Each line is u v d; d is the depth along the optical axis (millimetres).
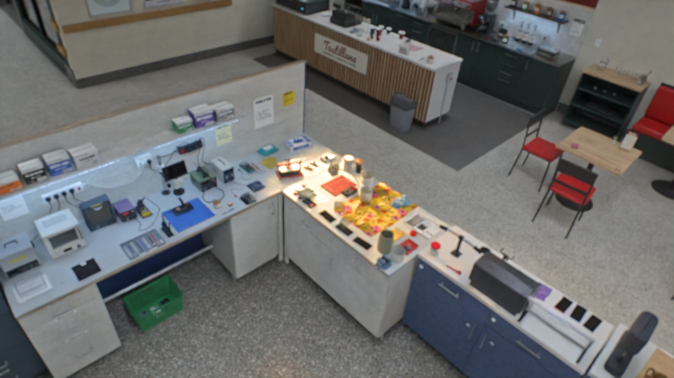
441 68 5894
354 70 6931
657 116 6053
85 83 6758
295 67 3889
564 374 2555
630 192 5433
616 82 5974
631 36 6020
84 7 6255
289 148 4082
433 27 7614
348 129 6235
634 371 2389
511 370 2870
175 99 3230
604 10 6142
